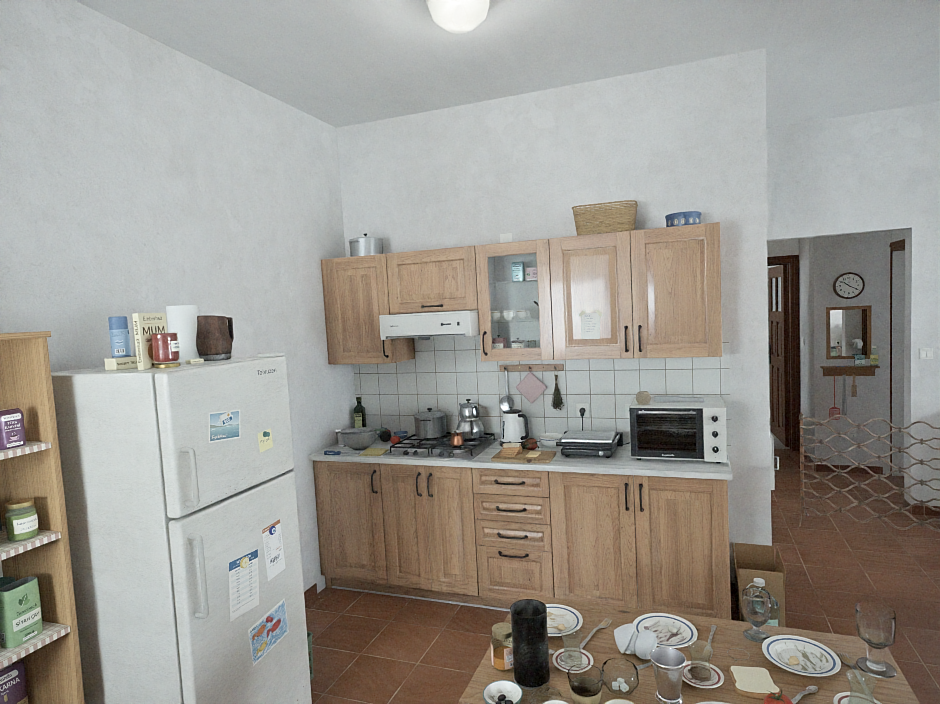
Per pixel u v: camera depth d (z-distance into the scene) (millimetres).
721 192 3318
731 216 3312
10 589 1906
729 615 2959
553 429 3772
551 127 3607
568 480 3178
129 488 1974
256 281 3320
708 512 2953
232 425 2140
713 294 3074
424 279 3630
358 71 3186
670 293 3147
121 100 2568
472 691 1595
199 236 2946
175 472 1907
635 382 3568
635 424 3152
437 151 3874
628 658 1705
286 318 3556
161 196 2743
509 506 3312
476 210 3820
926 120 4360
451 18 2454
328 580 3857
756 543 3427
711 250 3058
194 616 1967
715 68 3273
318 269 3873
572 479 3170
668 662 1560
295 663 2448
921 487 4580
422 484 3486
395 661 3008
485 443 3756
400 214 4007
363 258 3761
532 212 3695
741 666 1625
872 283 5507
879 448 5612
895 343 5461
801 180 4659
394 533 3583
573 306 3330
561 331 3366
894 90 4013
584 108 3530
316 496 3780
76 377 2010
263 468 2288
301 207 3720
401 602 3610
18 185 2172
